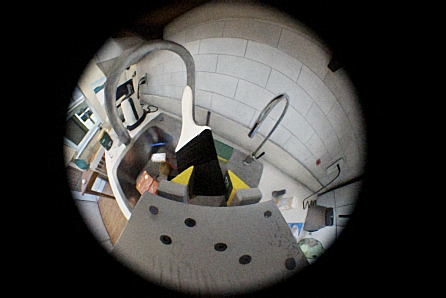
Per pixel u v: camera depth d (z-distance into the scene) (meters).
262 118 0.091
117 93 0.171
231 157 0.329
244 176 0.290
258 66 0.126
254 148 0.328
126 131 0.084
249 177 0.289
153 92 0.398
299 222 0.120
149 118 0.410
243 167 0.310
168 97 0.376
